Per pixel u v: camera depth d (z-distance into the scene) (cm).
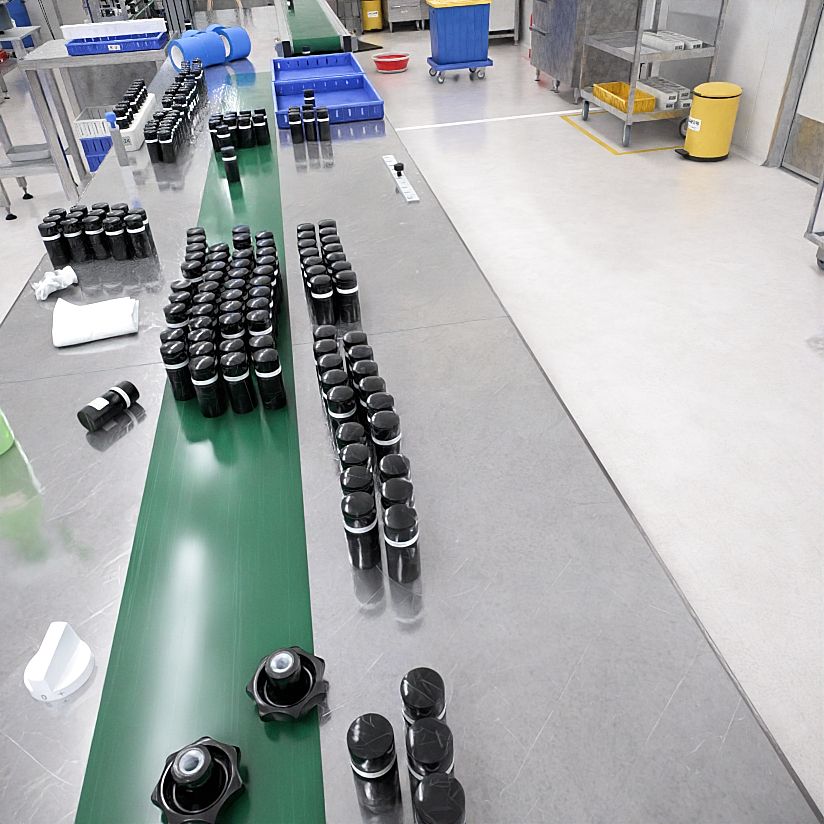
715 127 389.5
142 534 68.4
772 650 145.8
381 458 71.3
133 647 57.8
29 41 810.5
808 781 124.7
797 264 289.4
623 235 323.4
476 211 358.4
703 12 427.2
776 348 238.8
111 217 121.6
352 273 98.2
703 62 434.0
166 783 47.0
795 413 209.4
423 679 46.3
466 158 432.1
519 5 742.7
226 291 95.3
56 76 728.8
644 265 296.6
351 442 67.7
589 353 242.6
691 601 156.6
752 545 168.9
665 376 228.8
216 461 76.9
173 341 84.8
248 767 49.3
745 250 303.0
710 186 368.8
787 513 176.8
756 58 385.8
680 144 430.7
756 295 269.9
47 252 122.2
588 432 207.2
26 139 523.7
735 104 384.7
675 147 426.0
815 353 235.0
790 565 163.4
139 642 58.2
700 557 166.6
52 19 841.1
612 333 252.7
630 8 493.3
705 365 232.7
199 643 57.8
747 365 231.4
